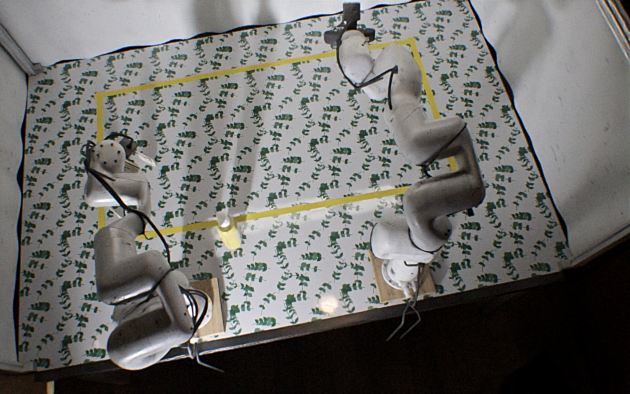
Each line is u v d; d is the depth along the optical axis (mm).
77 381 2291
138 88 1874
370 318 1525
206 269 1597
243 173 1723
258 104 1828
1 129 1671
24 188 1730
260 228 1644
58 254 1633
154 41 1932
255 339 1512
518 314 2343
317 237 1626
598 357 2016
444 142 994
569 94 1451
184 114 1822
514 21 1700
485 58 1875
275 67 1889
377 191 1681
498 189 1669
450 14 1961
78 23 1776
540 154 1688
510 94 2808
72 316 1553
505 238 1603
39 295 1581
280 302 1549
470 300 1553
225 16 1895
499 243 1598
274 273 1585
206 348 1506
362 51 1135
